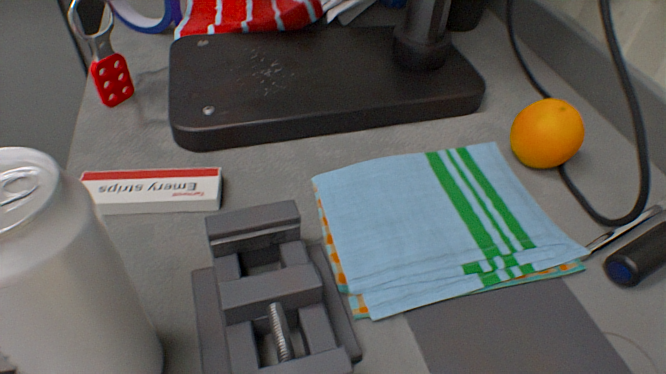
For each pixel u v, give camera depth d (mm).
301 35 582
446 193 418
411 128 506
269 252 358
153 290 347
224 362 302
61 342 209
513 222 397
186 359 311
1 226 174
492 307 346
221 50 546
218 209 405
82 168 436
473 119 523
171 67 515
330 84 505
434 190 420
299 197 423
